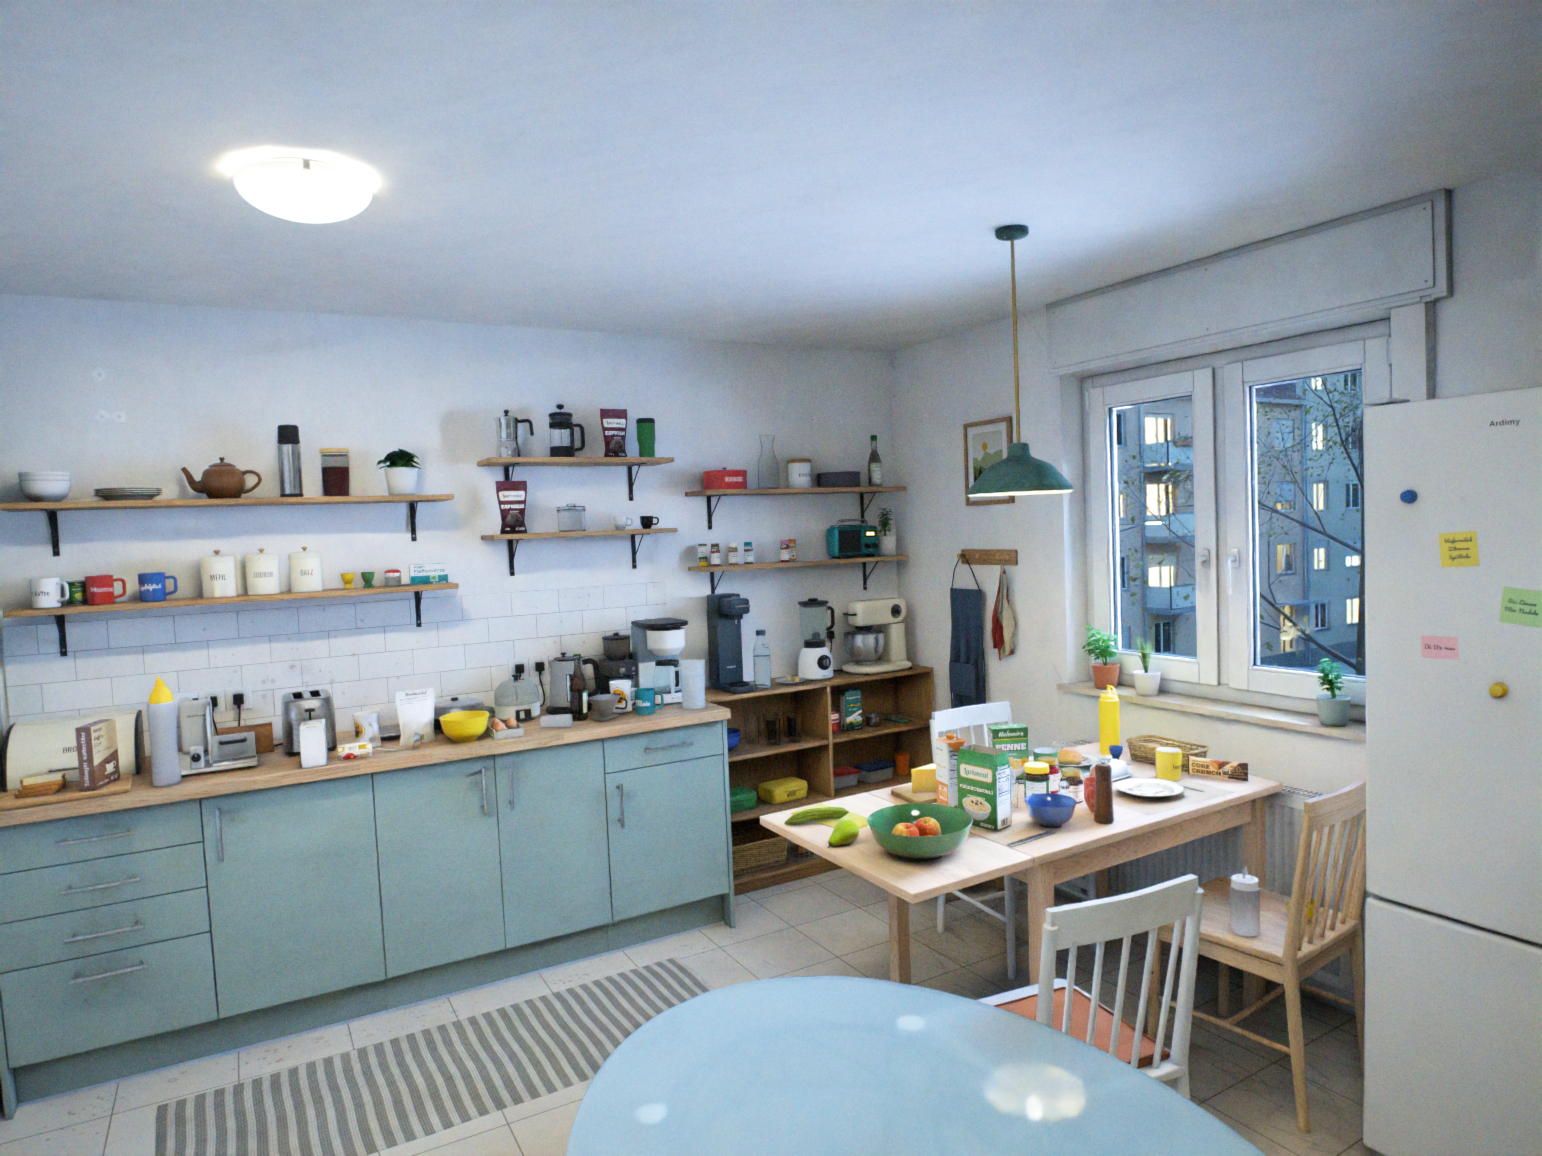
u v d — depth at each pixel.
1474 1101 2.047
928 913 3.884
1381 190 2.574
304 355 3.489
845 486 4.467
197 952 2.870
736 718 4.432
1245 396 3.269
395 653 3.668
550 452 3.849
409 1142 2.508
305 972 3.025
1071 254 3.131
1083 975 3.297
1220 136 2.170
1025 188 2.482
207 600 3.159
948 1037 1.583
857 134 2.096
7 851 2.627
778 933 3.751
